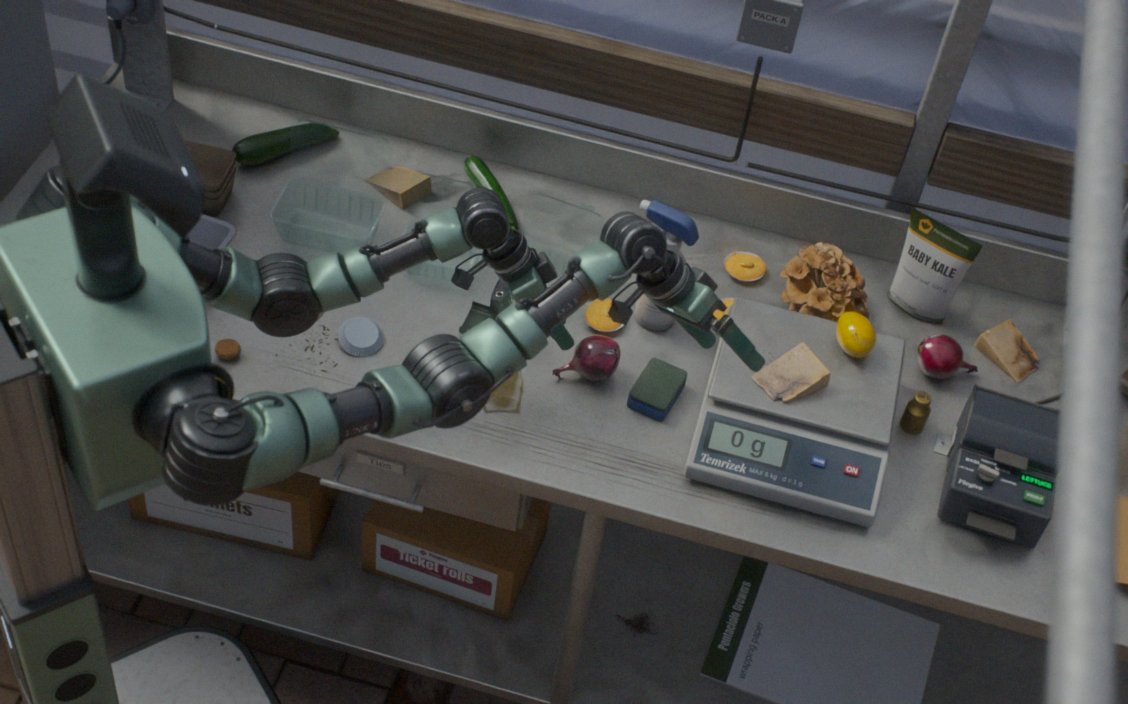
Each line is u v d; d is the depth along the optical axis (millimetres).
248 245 2550
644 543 3039
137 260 1785
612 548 3022
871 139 2582
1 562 2025
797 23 2433
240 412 1751
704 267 2634
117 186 1611
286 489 2787
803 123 2594
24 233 1845
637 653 2866
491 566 2773
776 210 2677
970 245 2475
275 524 2860
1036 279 2640
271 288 2150
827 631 2935
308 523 2837
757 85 2572
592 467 2310
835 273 2485
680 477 2315
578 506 2295
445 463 2304
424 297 2513
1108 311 997
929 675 2904
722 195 2684
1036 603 2230
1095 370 960
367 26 2685
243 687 2711
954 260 2500
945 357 2461
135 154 1621
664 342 2503
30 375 1752
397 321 2470
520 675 2807
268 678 3017
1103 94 1160
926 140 2574
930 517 2316
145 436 1808
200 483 1731
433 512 2837
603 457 2325
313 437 1802
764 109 2594
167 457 1746
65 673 2160
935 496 2345
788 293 2511
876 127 2563
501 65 2670
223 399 1768
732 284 2613
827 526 2283
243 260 2155
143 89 2768
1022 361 2548
